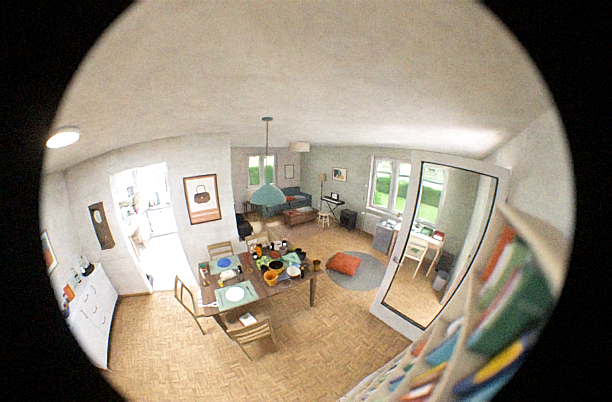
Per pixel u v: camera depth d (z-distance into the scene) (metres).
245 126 1.623
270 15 0.172
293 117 1.340
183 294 1.754
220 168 1.944
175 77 0.332
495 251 0.231
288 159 5.960
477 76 0.169
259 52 0.344
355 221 4.304
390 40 0.230
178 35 0.129
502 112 0.224
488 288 0.181
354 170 4.225
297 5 0.143
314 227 4.601
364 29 0.213
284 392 0.722
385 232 3.096
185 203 1.741
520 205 0.279
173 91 0.434
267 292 1.380
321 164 5.301
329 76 0.543
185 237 1.822
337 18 0.186
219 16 0.129
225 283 1.413
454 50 0.137
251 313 1.356
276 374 0.936
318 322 1.693
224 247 2.251
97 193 0.722
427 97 0.518
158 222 3.150
